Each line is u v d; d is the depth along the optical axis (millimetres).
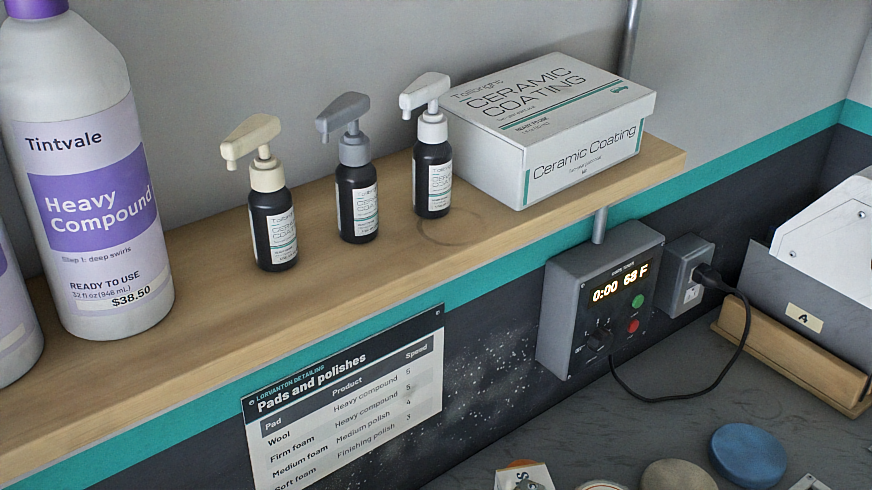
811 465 1176
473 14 788
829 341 1269
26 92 468
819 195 1487
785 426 1235
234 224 700
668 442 1204
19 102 471
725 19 1056
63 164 494
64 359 563
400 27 742
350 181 643
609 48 939
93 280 544
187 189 685
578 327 1073
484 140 721
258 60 669
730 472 1138
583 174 764
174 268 648
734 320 1364
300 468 946
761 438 1183
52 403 529
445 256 668
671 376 1315
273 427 884
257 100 686
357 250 672
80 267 537
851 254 644
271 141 714
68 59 474
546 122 718
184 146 664
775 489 1140
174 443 811
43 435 508
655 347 1371
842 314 1234
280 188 611
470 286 989
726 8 1046
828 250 659
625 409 1256
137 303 569
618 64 951
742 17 1078
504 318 1067
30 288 625
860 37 1313
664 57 1013
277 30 667
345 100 613
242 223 701
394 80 766
